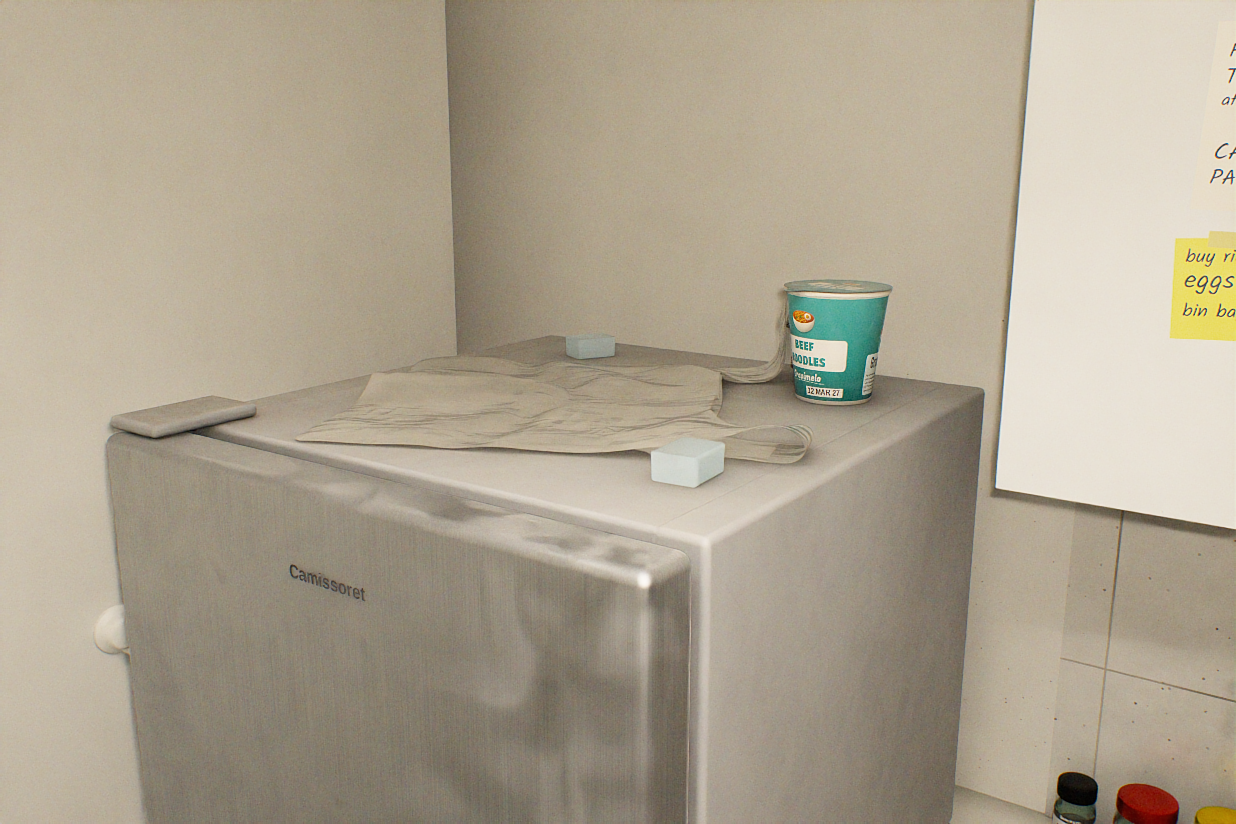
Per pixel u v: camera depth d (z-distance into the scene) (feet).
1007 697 4.304
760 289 4.583
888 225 4.219
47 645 3.678
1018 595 4.202
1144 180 2.737
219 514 2.811
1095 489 2.944
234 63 3.958
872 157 4.205
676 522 2.325
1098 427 2.909
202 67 3.858
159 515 2.972
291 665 2.757
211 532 2.847
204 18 3.839
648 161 4.775
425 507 2.442
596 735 2.210
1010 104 3.885
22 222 3.430
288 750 2.834
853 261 4.327
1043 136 2.851
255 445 3.019
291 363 4.338
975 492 3.673
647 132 4.750
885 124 4.152
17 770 3.651
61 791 3.788
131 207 3.713
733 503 2.448
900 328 4.269
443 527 2.357
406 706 2.531
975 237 4.041
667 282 4.836
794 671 2.659
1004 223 3.973
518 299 5.339
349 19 4.345
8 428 3.479
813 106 4.301
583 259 5.072
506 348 4.301
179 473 2.880
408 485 2.615
